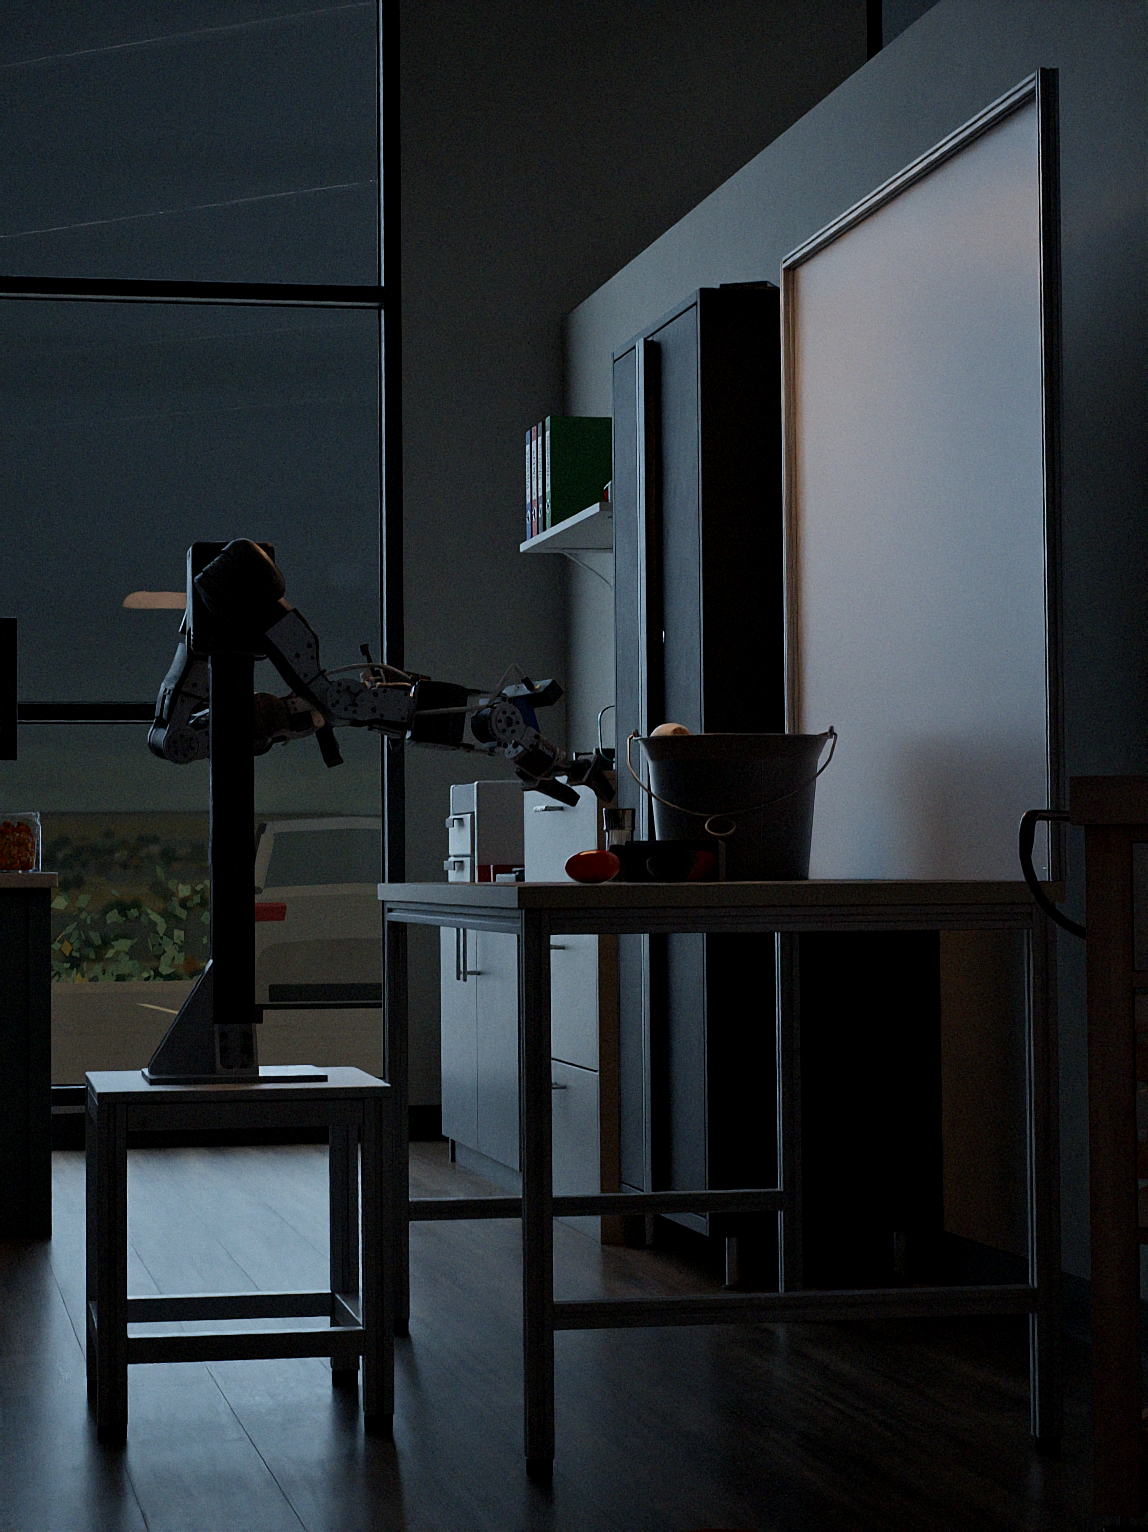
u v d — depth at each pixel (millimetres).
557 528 8108
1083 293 5248
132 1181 8079
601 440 8275
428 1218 5426
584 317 9098
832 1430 4430
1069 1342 5226
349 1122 4469
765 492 5942
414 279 9324
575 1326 4131
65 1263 6397
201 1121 4432
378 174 9389
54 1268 6318
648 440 6287
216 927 4636
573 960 6909
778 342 5958
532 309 9391
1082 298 5252
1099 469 5178
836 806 5368
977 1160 5771
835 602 5372
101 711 9104
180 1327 5485
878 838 5125
